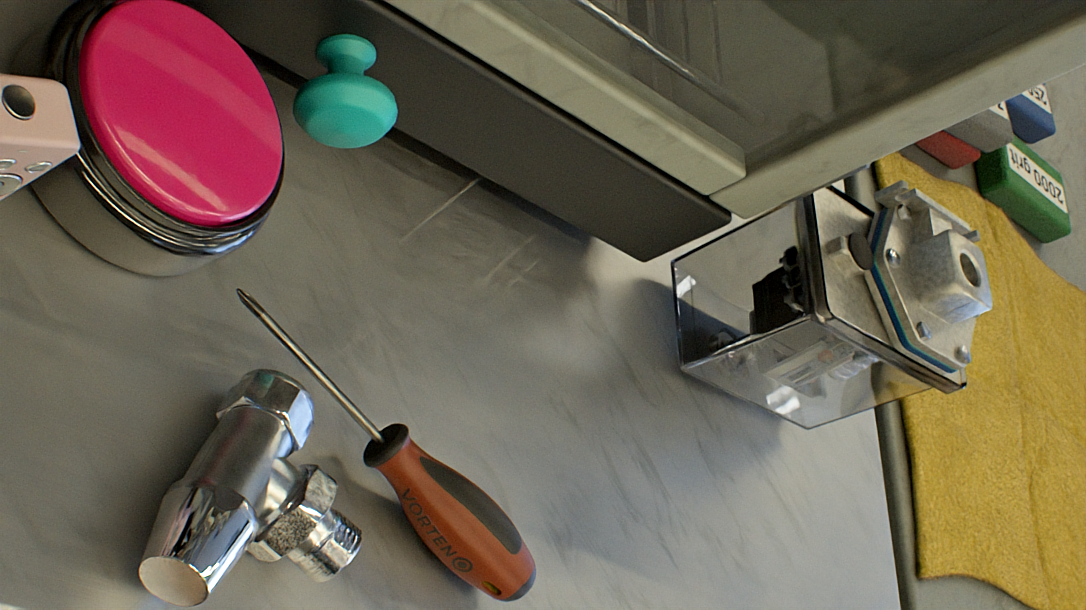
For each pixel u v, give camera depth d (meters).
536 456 0.721
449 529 0.638
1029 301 1.193
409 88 0.680
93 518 0.549
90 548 0.544
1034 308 1.195
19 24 0.593
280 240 0.652
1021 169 1.213
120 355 0.578
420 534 0.644
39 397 0.549
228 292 0.624
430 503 0.635
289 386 0.593
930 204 0.814
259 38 0.649
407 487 0.634
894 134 0.728
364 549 0.631
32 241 0.567
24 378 0.547
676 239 0.785
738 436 0.839
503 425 0.712
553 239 0.780
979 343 1.110
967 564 1.001
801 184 0.755
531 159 0.725
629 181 0.744
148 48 0.585
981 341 1.114
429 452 0.674
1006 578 1.030
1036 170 1.234
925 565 0.964
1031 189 1.216
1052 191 1.243
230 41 0.617
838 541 0.874
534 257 0.765
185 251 0.585
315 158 0.681
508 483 0.702
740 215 0.772
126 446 0.568
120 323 0.583
